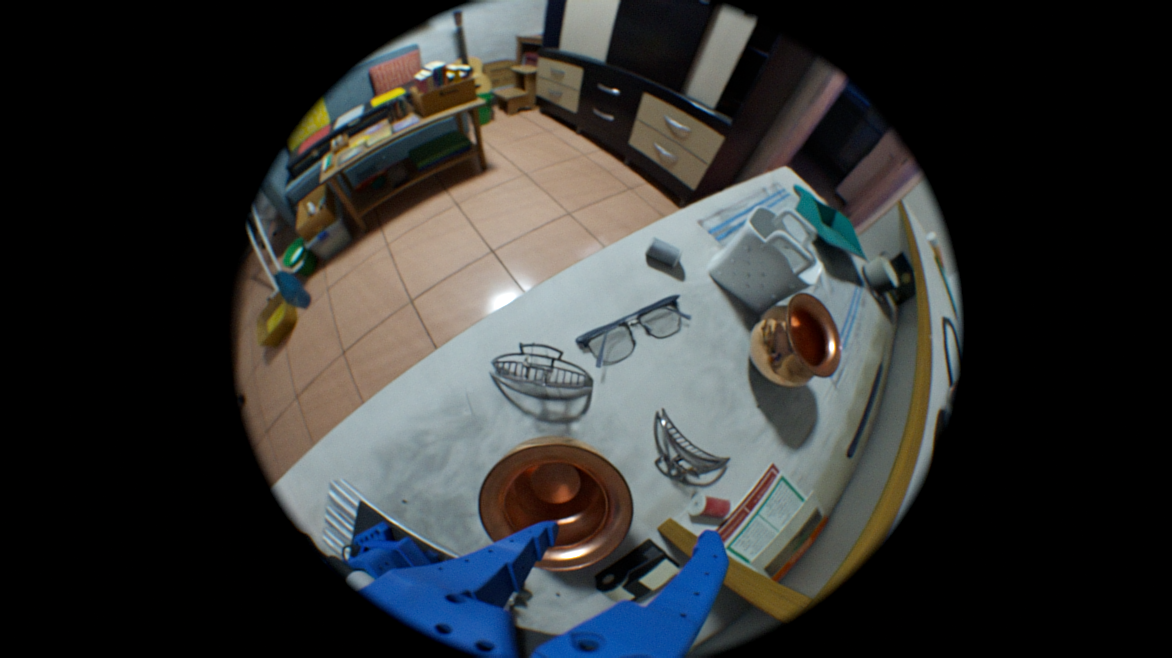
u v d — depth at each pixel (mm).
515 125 1596
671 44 672
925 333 116
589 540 152
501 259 1149
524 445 194
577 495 237
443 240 1146
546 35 1000
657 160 1280
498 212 1246
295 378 764
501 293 1091
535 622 164
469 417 253
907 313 415
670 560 183
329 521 140
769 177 526
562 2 731
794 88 697
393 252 1086
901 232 368
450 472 228
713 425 286
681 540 187
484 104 940
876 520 60
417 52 812
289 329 815
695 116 914
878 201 1180
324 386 801
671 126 1052
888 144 1073
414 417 241
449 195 1256
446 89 769
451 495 218
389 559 98
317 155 729
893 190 990
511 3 835
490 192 1292
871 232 461
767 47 596
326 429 736
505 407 263
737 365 318
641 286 337
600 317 314
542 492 235
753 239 260
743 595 84
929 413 75
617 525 153
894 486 66
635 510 241
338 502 156
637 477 255
